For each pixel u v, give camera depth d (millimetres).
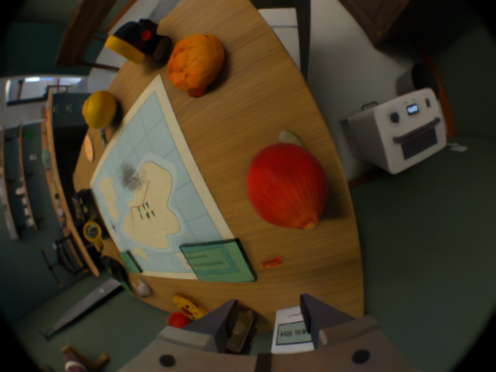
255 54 152
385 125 384
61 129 974
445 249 161
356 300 177
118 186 299
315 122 151
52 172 904
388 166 415
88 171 373
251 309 253
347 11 600
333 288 186
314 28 734
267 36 142
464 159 274
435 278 134
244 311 244
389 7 267
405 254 262
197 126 196
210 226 225
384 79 673
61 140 1099
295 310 209
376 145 461
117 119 254
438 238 204
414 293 154
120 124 251
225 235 220
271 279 216
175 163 219
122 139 257
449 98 395
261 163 119
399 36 446
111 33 1334
